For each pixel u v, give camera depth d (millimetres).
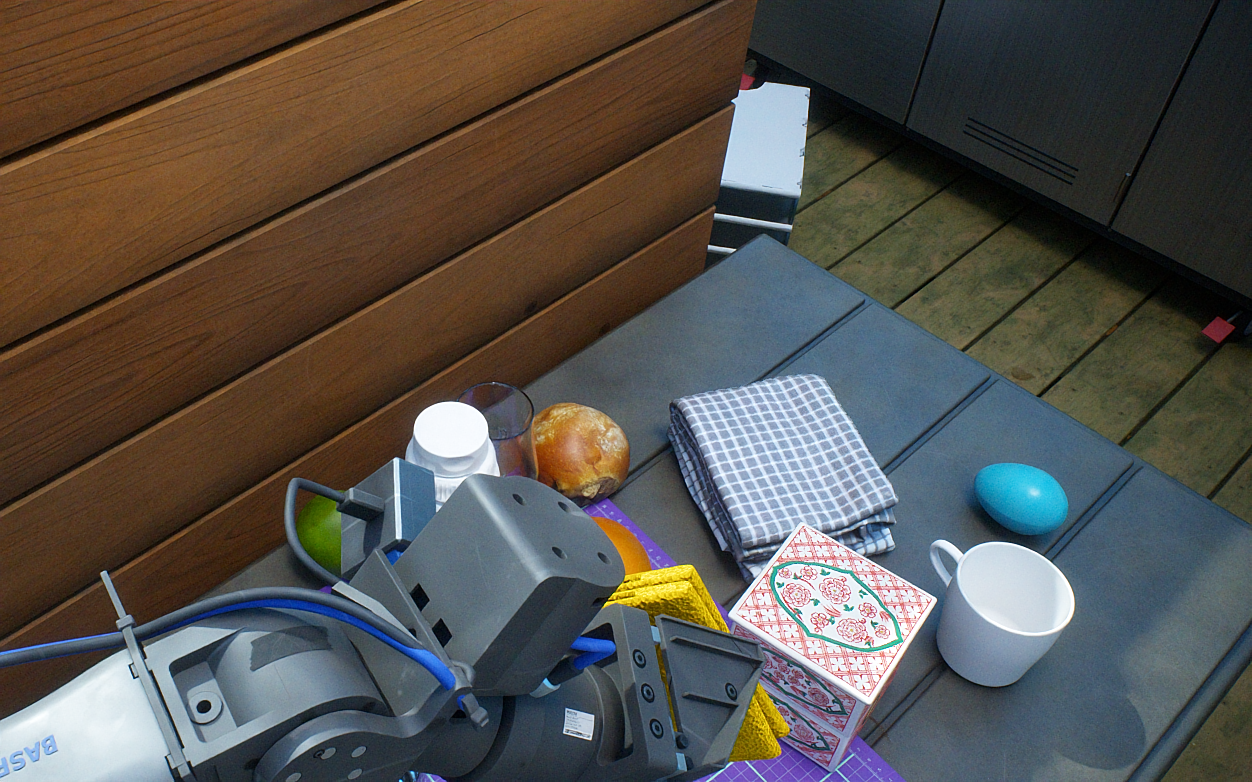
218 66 858
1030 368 2128
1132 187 2096
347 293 1088
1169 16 1924
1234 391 2090
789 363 1243
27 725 405
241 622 428
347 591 459
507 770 495
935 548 987
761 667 585
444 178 1093
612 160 1263
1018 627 993
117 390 960
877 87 2399
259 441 1117
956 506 1103
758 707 606
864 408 1190
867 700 834
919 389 1209
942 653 983
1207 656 992
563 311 1362
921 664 985
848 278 2300
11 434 910
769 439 1068
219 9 833
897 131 2434
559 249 1287
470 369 1296
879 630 871
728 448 1061
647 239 1402
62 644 426
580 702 519
